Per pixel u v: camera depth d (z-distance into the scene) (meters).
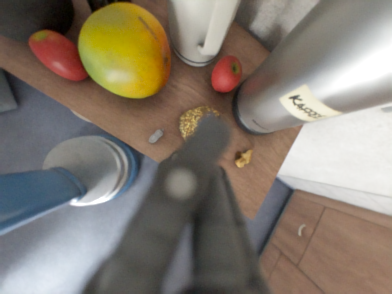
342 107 0.128
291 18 0.246
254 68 0.293
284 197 1.312
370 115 0.317
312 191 1.045
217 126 0.050
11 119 0.926
